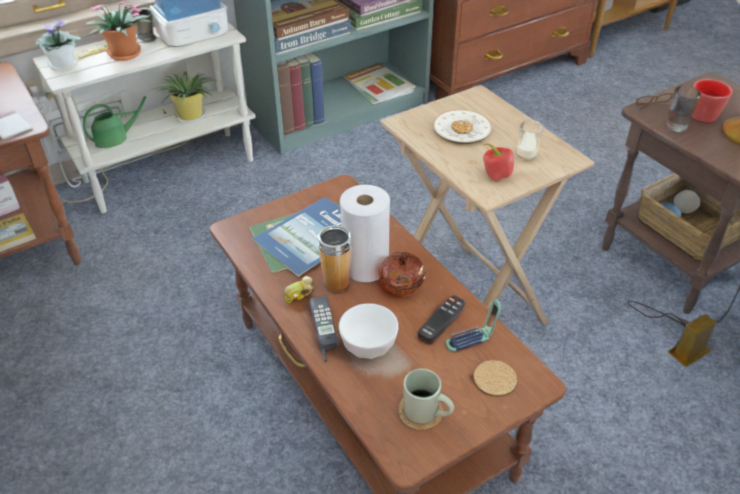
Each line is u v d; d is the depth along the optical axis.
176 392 2.216
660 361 2.299
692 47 3.816
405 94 3.318
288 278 1.979
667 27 3.940
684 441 2.088
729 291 2.522
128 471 2.022
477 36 3.190
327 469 2.025
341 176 2.313
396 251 2.056
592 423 2.132
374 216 1.821
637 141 2.335
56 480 2.003
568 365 2.288
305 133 3.121
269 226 2.129
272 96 2.951
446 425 1.636
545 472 2.017
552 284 2.549
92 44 2.688
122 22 2.551
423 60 3.281
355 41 3.369
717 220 2.543
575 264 2.622
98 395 2.209
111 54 2.622
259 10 2.740
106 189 2.948
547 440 2.091
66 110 2.763
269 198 2.903
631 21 4.039
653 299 2.495
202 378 2.254
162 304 2.483
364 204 1.897
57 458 2.052
